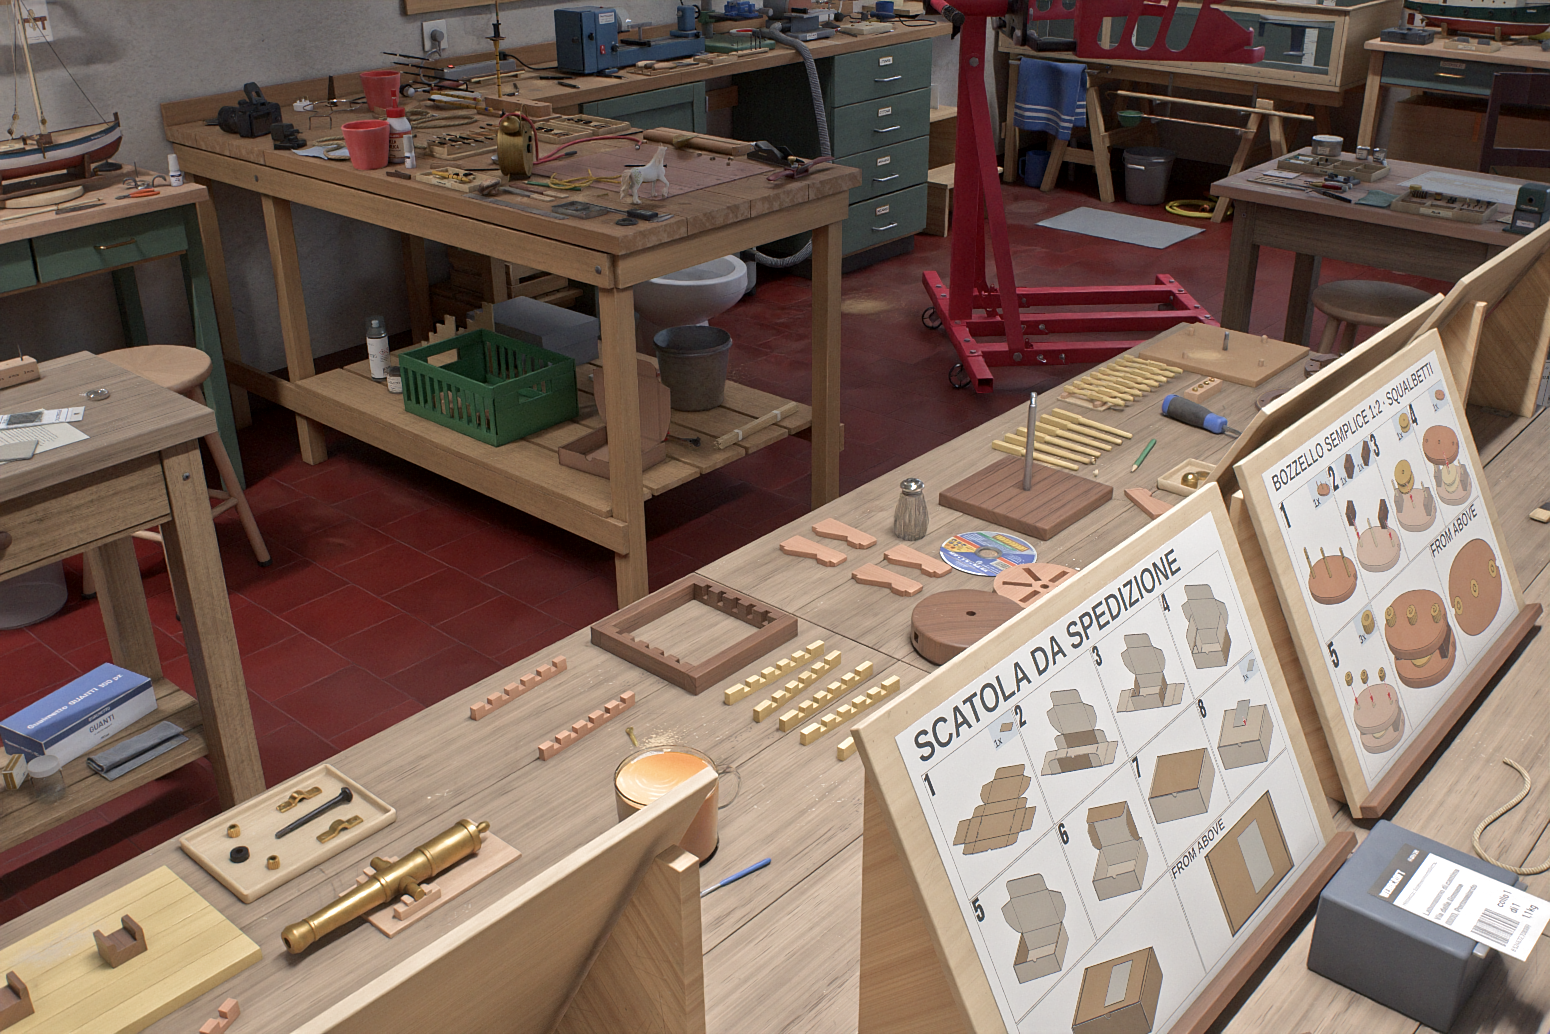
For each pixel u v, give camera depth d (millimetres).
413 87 4335
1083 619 1046
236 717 2399
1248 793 1150
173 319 4041
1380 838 1141
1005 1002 926
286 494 3807
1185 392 2168
